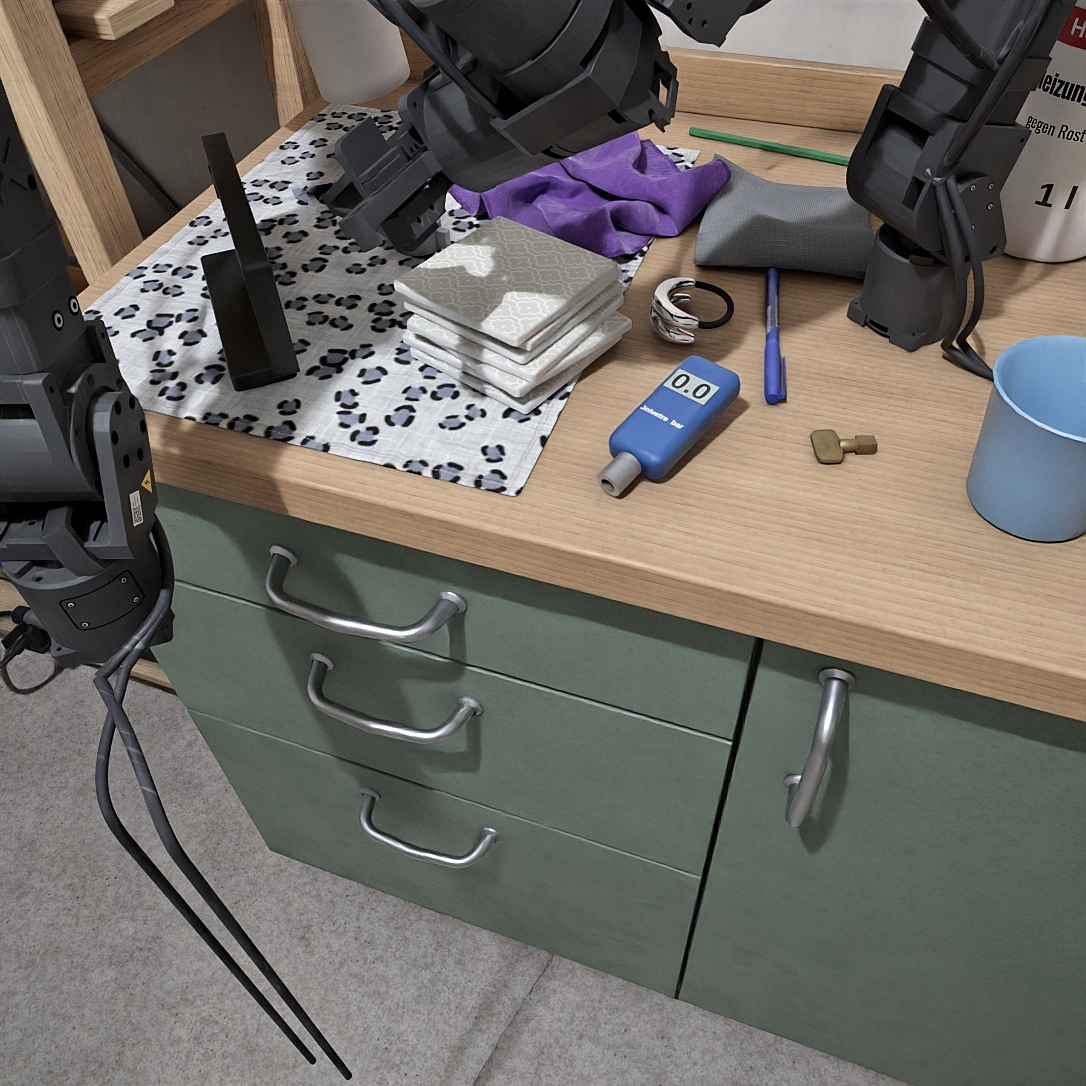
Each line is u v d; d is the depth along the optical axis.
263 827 1.106
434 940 1.188
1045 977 0.706
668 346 0.610
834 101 0.794
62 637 0.438
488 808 0.841
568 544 0.495
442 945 1.184
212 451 0.554
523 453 0.542
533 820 0.824
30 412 0.379
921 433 0.546
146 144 1.107
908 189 0.514
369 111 0.864
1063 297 0.633
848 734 0.571
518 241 0.595
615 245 0.661
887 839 0.643
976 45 0.439
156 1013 1.140
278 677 0.794
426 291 0.560
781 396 0.564
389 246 0.702
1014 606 0.459
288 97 0.933
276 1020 0.621
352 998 1.144
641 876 0.830
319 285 0.669
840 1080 1.069
